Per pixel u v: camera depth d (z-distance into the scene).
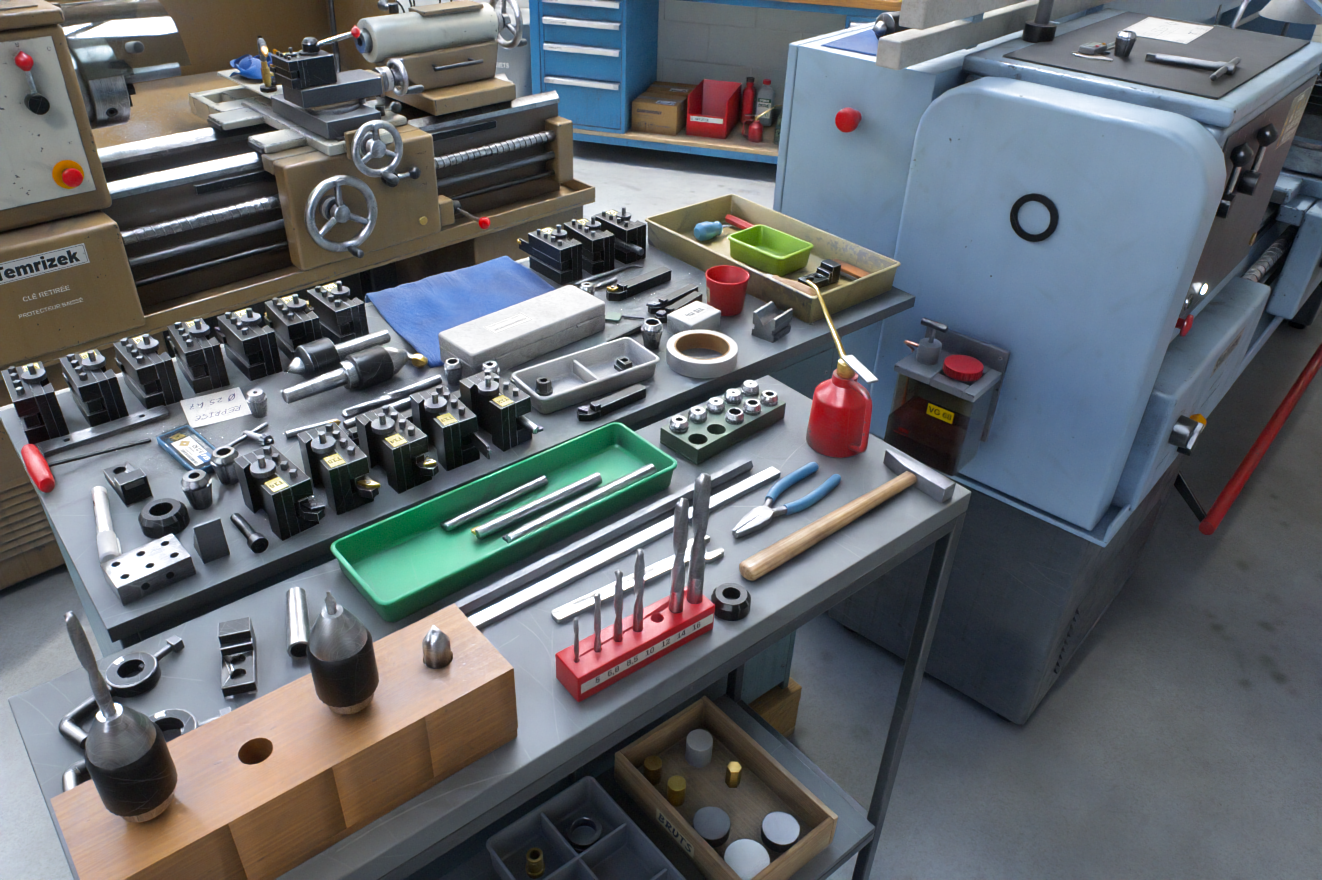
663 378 1.408
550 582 1.057
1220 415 3.265
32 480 1.165
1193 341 1.860
